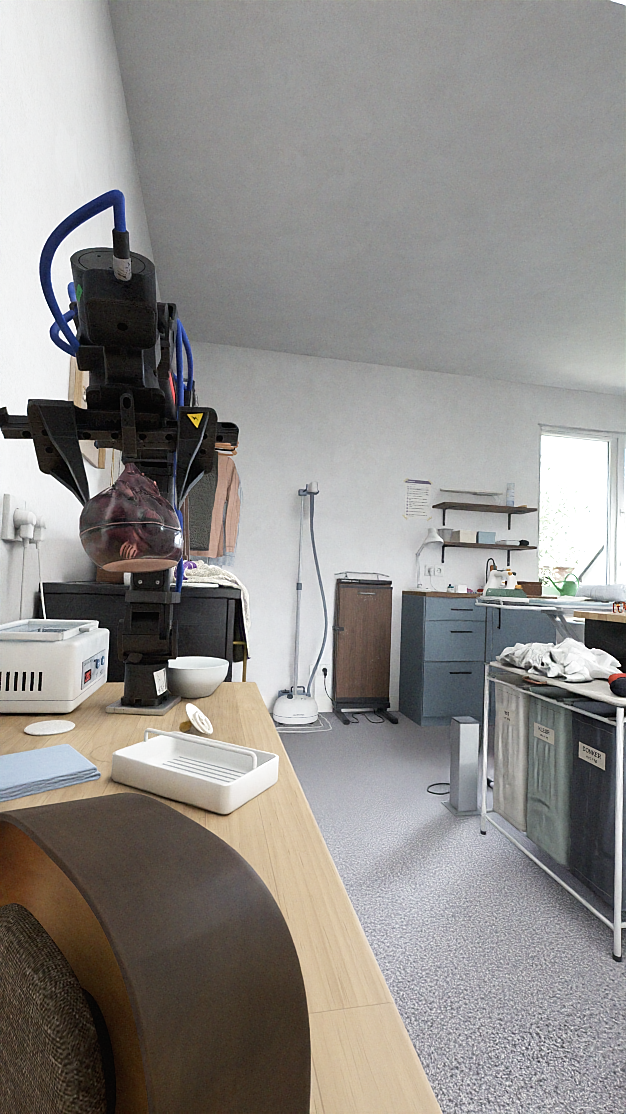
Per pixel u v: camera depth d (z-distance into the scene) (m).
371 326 3.223
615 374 3.795
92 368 0.408
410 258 2.536
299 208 2.224
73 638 0.715
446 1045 1.022
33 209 0.965
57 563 1.219
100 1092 0.103
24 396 0.963
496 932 1.363
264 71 1.630
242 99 1.728
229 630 1.135
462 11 1.439
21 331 0.934
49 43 1.008
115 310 0.335
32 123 0.941
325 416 3.683
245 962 0.113
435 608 3.339
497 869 1.668
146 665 0.704
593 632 1.917
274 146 1.911
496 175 2.006
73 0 1.144
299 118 1.791
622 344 3.332
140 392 0.380
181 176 2.071
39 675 0.661
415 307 2.983
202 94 1.716
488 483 3.928
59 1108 0.100
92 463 1.480
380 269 2.634
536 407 4.035
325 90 1.685
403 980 1.186
